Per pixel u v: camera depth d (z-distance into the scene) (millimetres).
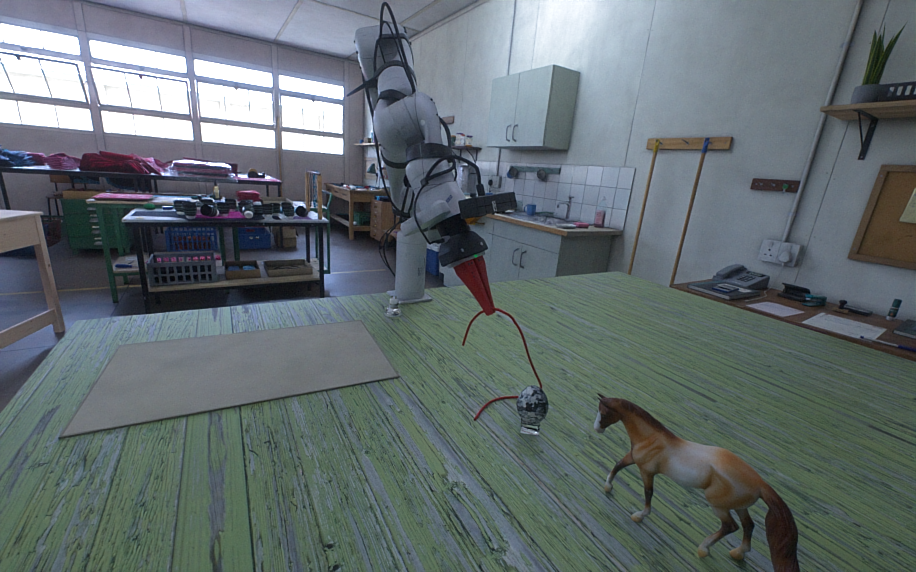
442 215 565
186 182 6353
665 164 2638
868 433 715
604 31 2947
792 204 2079
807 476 590
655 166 2698
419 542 433
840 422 743
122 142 5814
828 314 1757
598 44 3000
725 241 2367
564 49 3282
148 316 941
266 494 478
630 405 462
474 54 4353
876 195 1800
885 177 1773
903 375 977
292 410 639
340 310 1083
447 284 4290
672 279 2581
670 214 2637
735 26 2231
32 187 5456
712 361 962
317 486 496
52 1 5082
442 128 5071
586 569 419
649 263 2795
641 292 1532
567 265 2848
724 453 426
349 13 4875
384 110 603
